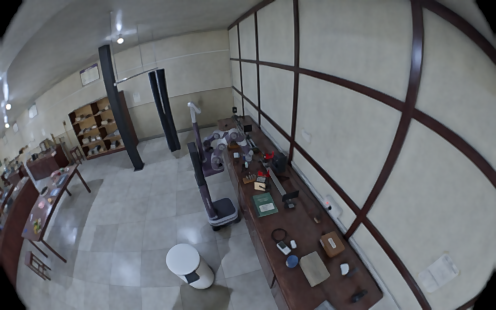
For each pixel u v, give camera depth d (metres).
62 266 1.170
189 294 1.501
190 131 5.211
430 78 0.414
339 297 0.817
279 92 2.095
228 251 2.053
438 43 0.284
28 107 2.176
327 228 1.368
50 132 3.233
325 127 1.382
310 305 0.817
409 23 0.388
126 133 3.124
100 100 3.731
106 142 4.239
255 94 3.046
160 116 3.242
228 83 4.853
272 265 1.142
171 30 2.939
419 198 0.583
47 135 3.196
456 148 0.343
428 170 0.525
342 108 1.126
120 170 3.629
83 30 0.906
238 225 2.414
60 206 2.332
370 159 0.953
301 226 1.426
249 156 1.719
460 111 0.290
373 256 0.922
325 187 1.537
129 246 1.970
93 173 3.522
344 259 1.080
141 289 1.433
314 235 1.329
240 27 2.951
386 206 0.836
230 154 2.469
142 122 4.619
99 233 2.045
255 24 2.161
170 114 3.367
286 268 1.105
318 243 1.256
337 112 1.190
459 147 0.317
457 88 0.275
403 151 0.685
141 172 3.550
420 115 0.523
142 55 3.615
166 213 2.593
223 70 4.599
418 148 0.581
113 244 1.935
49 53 0.743
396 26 0.474
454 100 0.311
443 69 0.320
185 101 4.750
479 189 0.189
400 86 0.613
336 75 1.086
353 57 0.871
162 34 3.123
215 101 5.036
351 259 1.064
